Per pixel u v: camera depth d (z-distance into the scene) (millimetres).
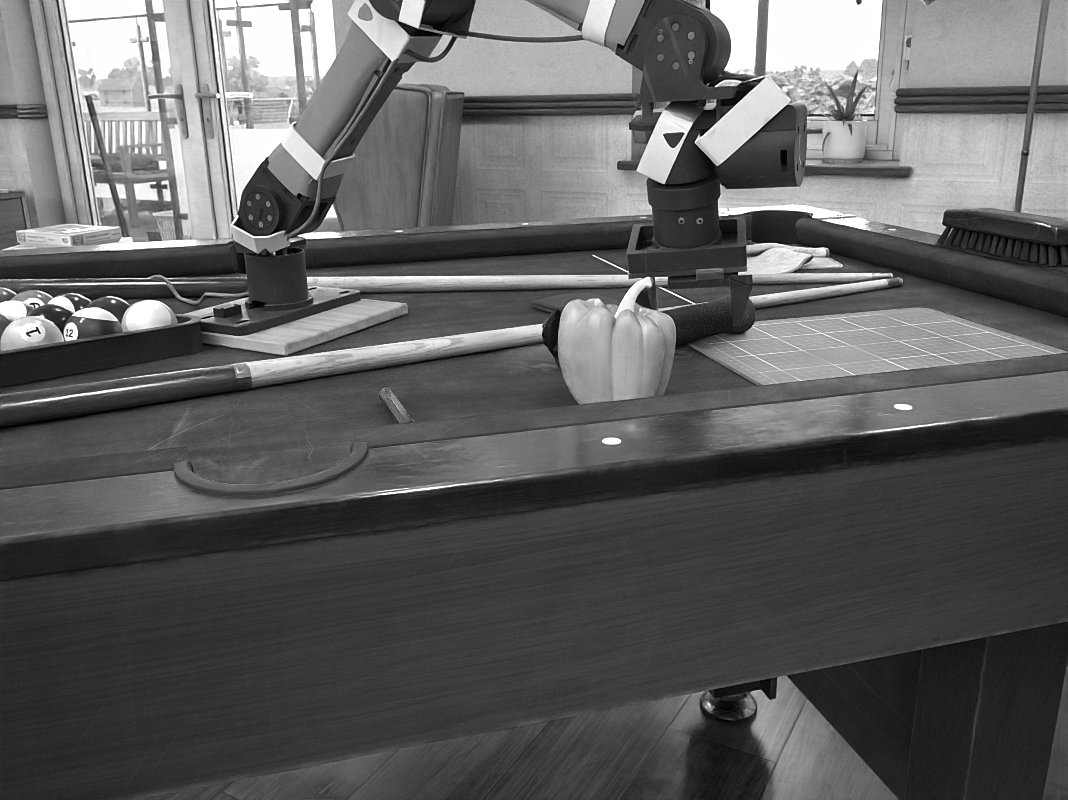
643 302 840
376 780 1433
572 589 534
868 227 1347
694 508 540
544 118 2864
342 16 3128
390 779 1435
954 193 2361
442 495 491
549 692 550
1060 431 591
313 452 644
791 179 733
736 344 880
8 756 474
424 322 1005
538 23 2790
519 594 525
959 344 865
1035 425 584
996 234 1103
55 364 827
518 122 2912
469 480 496
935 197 2385
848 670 1270
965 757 931
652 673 566
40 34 4089
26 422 707
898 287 1130
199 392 760
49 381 820
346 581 495
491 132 2969
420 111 2301
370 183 2342
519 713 549
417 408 730
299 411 729
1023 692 917
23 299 938
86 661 470
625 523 530
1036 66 2056
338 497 479
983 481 591
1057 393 615
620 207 2820
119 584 464
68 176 4266
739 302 832
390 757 1482
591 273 1255
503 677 538
